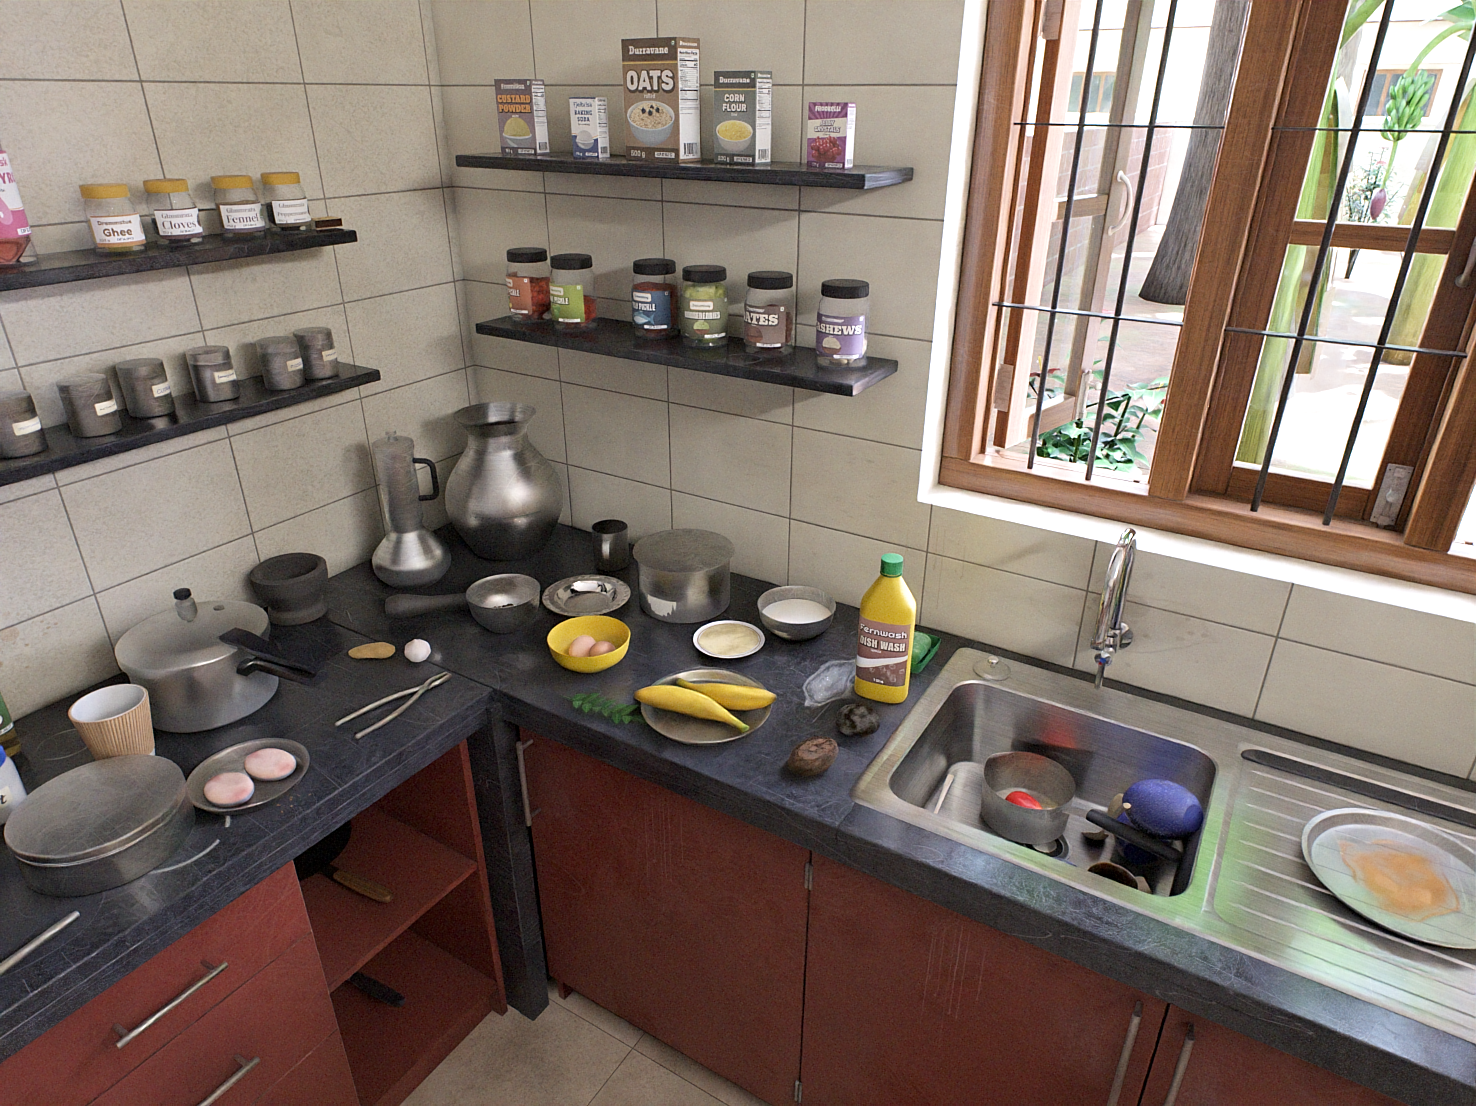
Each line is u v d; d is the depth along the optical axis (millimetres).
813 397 1807
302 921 1463
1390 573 1492
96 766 1356
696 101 1613
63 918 1182
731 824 1521
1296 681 1535
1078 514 1719
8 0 1347
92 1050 1214
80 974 1142
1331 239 1429
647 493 2126
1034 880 1264
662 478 2085
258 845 1320
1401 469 1479
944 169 1521
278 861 1358
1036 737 1667
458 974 1997
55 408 1519
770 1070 1722
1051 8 1533
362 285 1949
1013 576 1729
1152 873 1506
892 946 1432
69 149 1452
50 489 1541
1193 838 1460
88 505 1596
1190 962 1145
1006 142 1548
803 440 1856
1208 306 1484
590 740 1578
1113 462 2486
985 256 1635
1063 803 1626
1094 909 1219
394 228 1982
